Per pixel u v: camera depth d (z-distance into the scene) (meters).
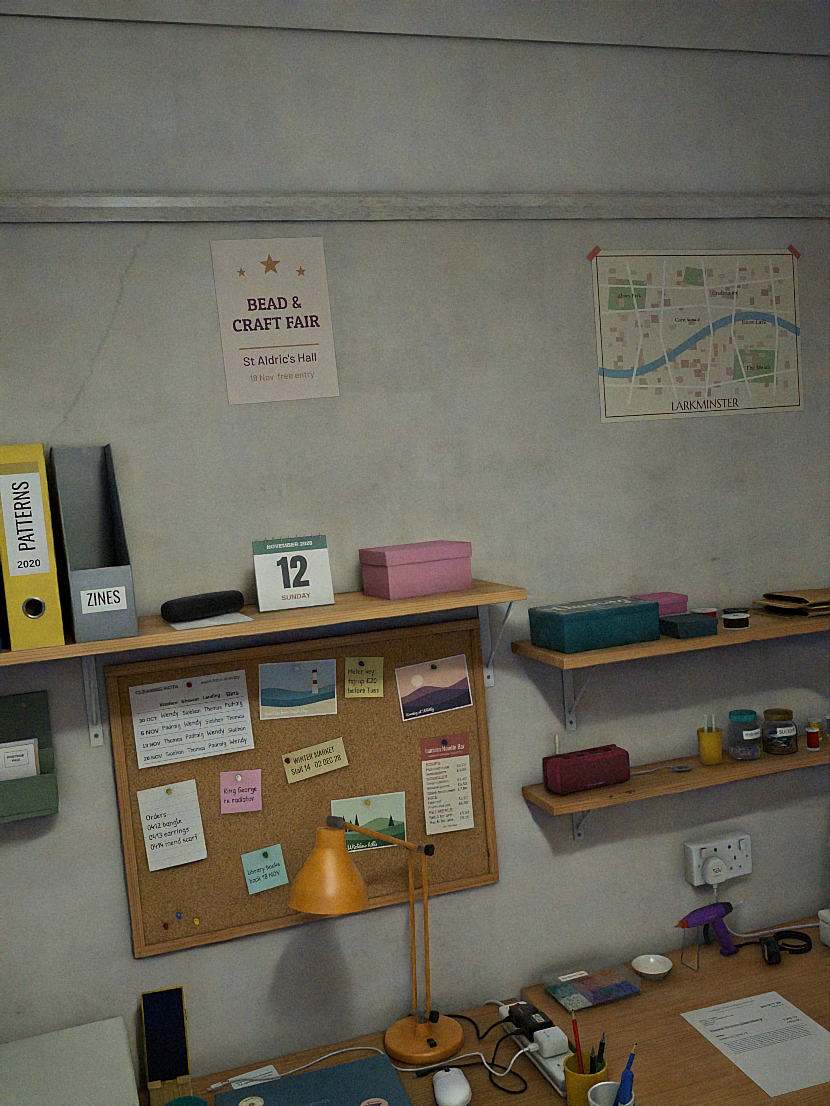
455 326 2.104
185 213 1.919
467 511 2.131
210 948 2.012
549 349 2.170
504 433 2.148
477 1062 1.940
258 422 1.991
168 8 1.890
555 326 2.171
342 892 1.754
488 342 2.127
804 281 2.354
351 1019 2.107
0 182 1.832
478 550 2.143
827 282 2.373
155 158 1.910
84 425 1.894
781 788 2.401
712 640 2.045
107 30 1.874
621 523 2.241
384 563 1.877
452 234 2.092
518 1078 1.897
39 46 1.840
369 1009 2.118
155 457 1.936
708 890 2.354
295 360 2.006
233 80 1.946
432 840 2.128
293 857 2.040
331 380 2.030
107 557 1.906
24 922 1.904
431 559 1.906
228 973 2.025
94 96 1.872
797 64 2.321
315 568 1.881
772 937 2.248
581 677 2.229
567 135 2.159
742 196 2.271
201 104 1.930
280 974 2.057
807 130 2.337
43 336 1.866
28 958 1.909
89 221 1.873
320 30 1.987
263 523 2.003
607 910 2.276
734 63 2.271
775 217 2.316
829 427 2.394
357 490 2.058
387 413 2.069
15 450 1.618
